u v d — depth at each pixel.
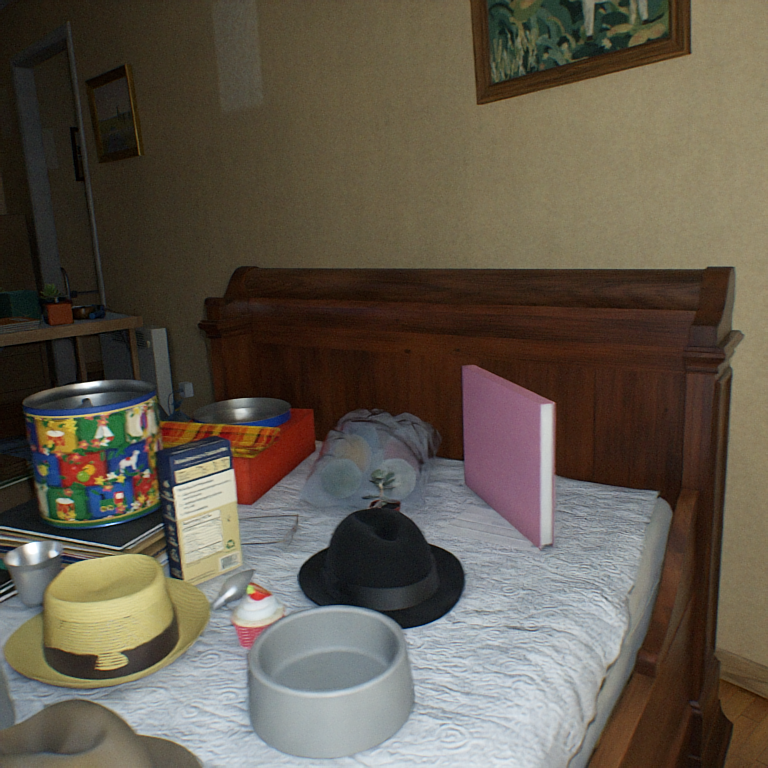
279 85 2.628
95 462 1.176
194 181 3.195
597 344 1.447
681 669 1.279
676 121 1.607
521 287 1.497
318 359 1.849
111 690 0.885
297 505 1.418
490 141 1.986
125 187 3.717
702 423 1.271
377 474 1.281
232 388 1.889
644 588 1.212
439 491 1.457
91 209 4.065
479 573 1.125
